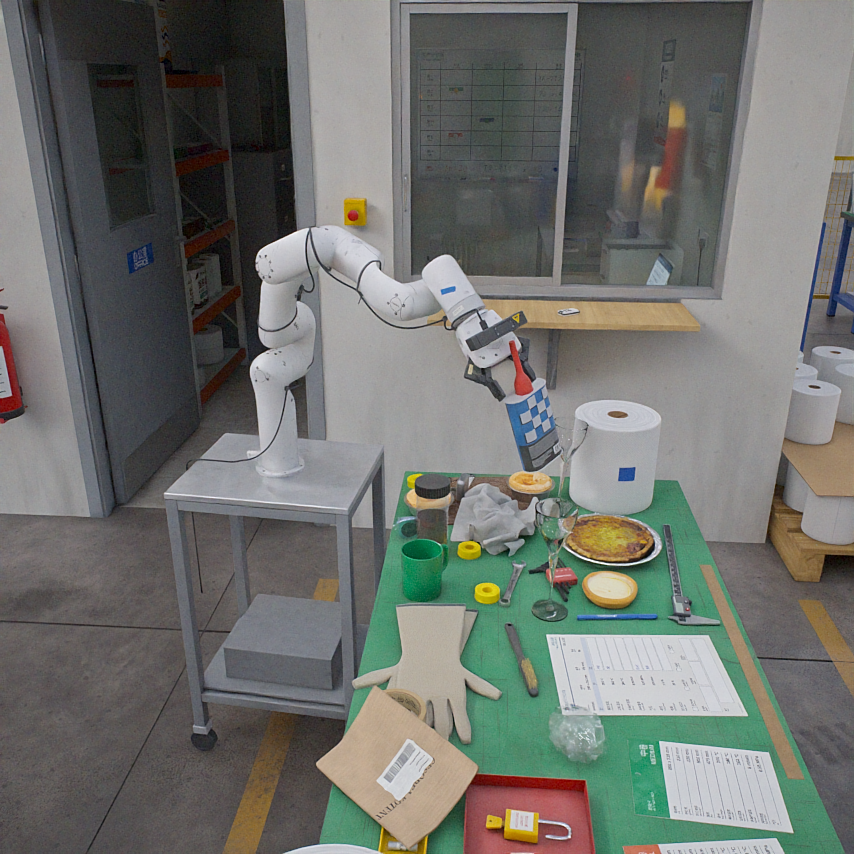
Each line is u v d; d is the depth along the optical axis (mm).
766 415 3208
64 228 3173
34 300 3254
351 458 2234
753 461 3285
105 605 3009
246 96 5447
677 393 3201
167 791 2228
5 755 2345
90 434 3458
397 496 3463
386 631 1556
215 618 2938
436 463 3392
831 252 9070
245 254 5334
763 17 2696
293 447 2134
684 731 1320
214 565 3256
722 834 1141
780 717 1349
